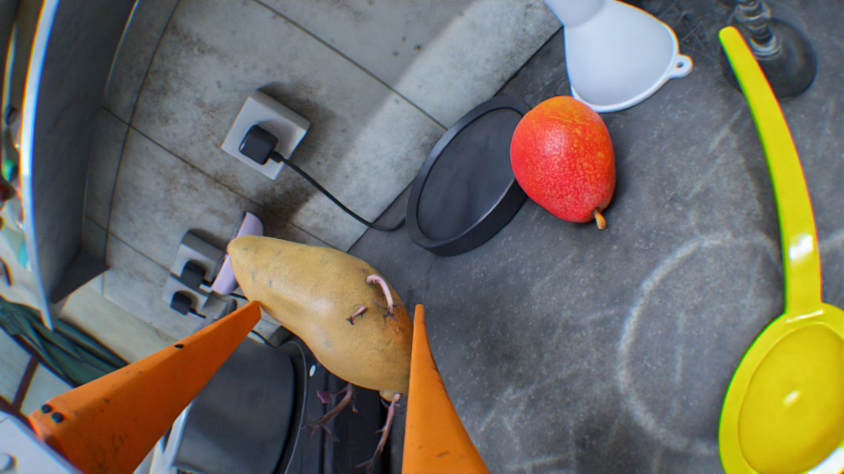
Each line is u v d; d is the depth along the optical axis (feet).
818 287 0.193
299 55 1.300
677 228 0.574
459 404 0.808
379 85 1.402
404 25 1.261
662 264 0.572
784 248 0.250
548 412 0.613
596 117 0.675
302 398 0.991
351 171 1.629
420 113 1.485
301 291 0.521
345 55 1.318
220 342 0.427
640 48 0.723
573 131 0.658
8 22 0.719
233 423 0.839
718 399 0.354
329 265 0.537
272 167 1.471
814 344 0.201
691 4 0.707
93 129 1.305
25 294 2.174
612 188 0.695
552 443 0.564
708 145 0.568
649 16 0.742
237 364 0.959
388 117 1.488
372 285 0.533
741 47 0.335
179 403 0.312
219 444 0.797
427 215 1.298
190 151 1.496
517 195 0.977
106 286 2.021
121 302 2.126
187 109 1.373
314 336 0.507
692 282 0.501
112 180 1.530
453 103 1.465
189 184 1.599
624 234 0.679
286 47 1.274
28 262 1.354
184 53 1.221
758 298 0.369
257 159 1.355
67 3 0.558
